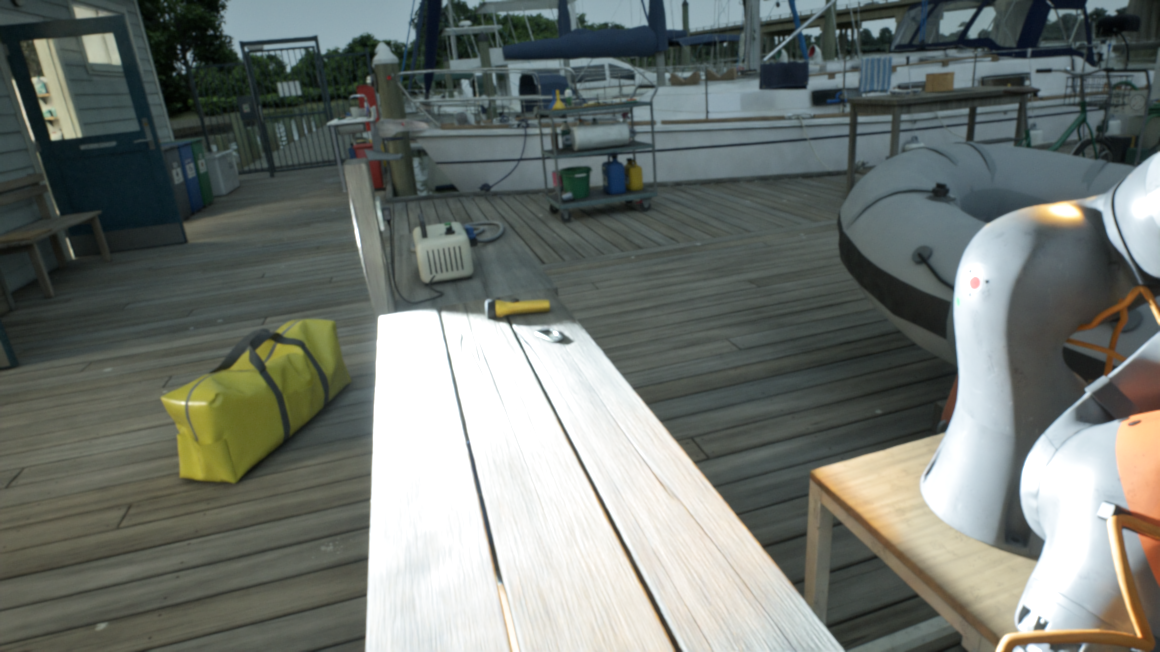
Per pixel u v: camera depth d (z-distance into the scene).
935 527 0.916
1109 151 4.875
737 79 8.383
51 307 4.502
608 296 3.763
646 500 0.899
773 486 1.969
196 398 2.146
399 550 0.840
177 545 1.917
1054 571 0.420
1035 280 0.757
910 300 1.892
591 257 4.580
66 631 1.615
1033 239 0.765
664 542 0.816
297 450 2.392
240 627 1.607
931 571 0.839
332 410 2.678
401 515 0.909
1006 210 2.502
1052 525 0.445
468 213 6.501
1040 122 7.811
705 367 2.782
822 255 4.190
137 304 4.396
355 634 1.551
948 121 7.436
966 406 0.898
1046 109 7.776
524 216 6.131
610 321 3.385
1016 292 0.769
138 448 2.495
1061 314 0.760
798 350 2.867
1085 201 0.789
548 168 7.491
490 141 7.503
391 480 0.993
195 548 1.898
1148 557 0.377
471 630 0.707
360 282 4.452
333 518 1.990
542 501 0.916
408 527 0.883
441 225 2.233
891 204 2.173
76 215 5.566
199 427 2.151
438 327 1.608
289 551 1.858
